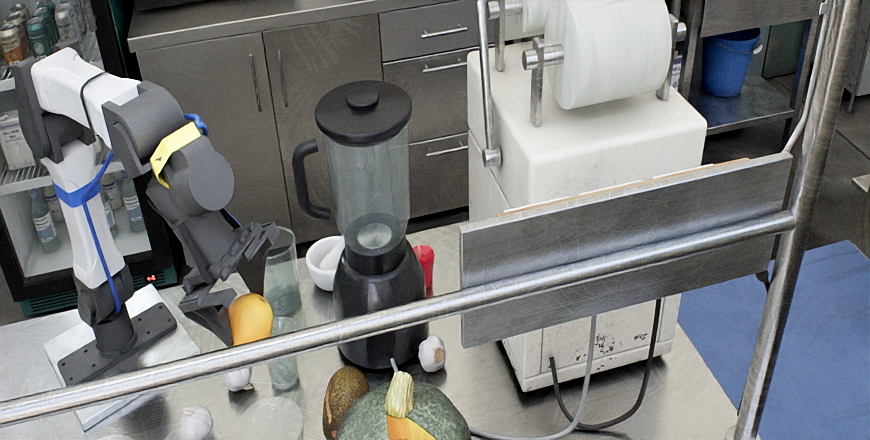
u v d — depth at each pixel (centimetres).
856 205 301.6
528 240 80.0
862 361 152.2
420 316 78.2
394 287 115.8
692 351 122.4
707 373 118.8
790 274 90.7
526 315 85.2
